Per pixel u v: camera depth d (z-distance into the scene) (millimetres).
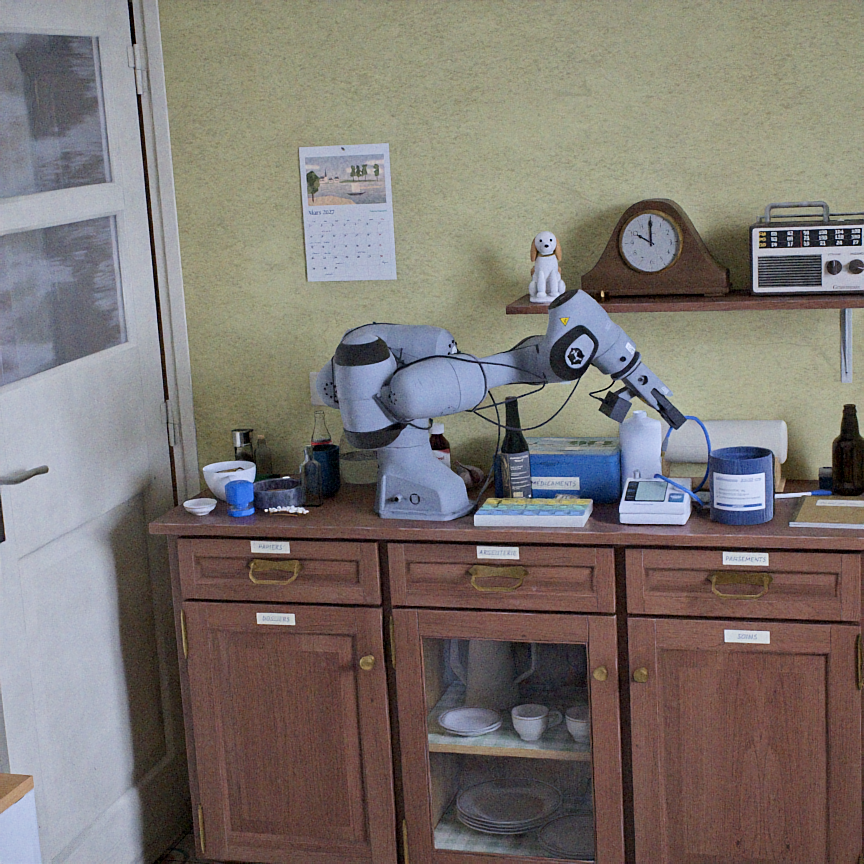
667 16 3372
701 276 3349
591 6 3410
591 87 3445
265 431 3819
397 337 3320
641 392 3198
